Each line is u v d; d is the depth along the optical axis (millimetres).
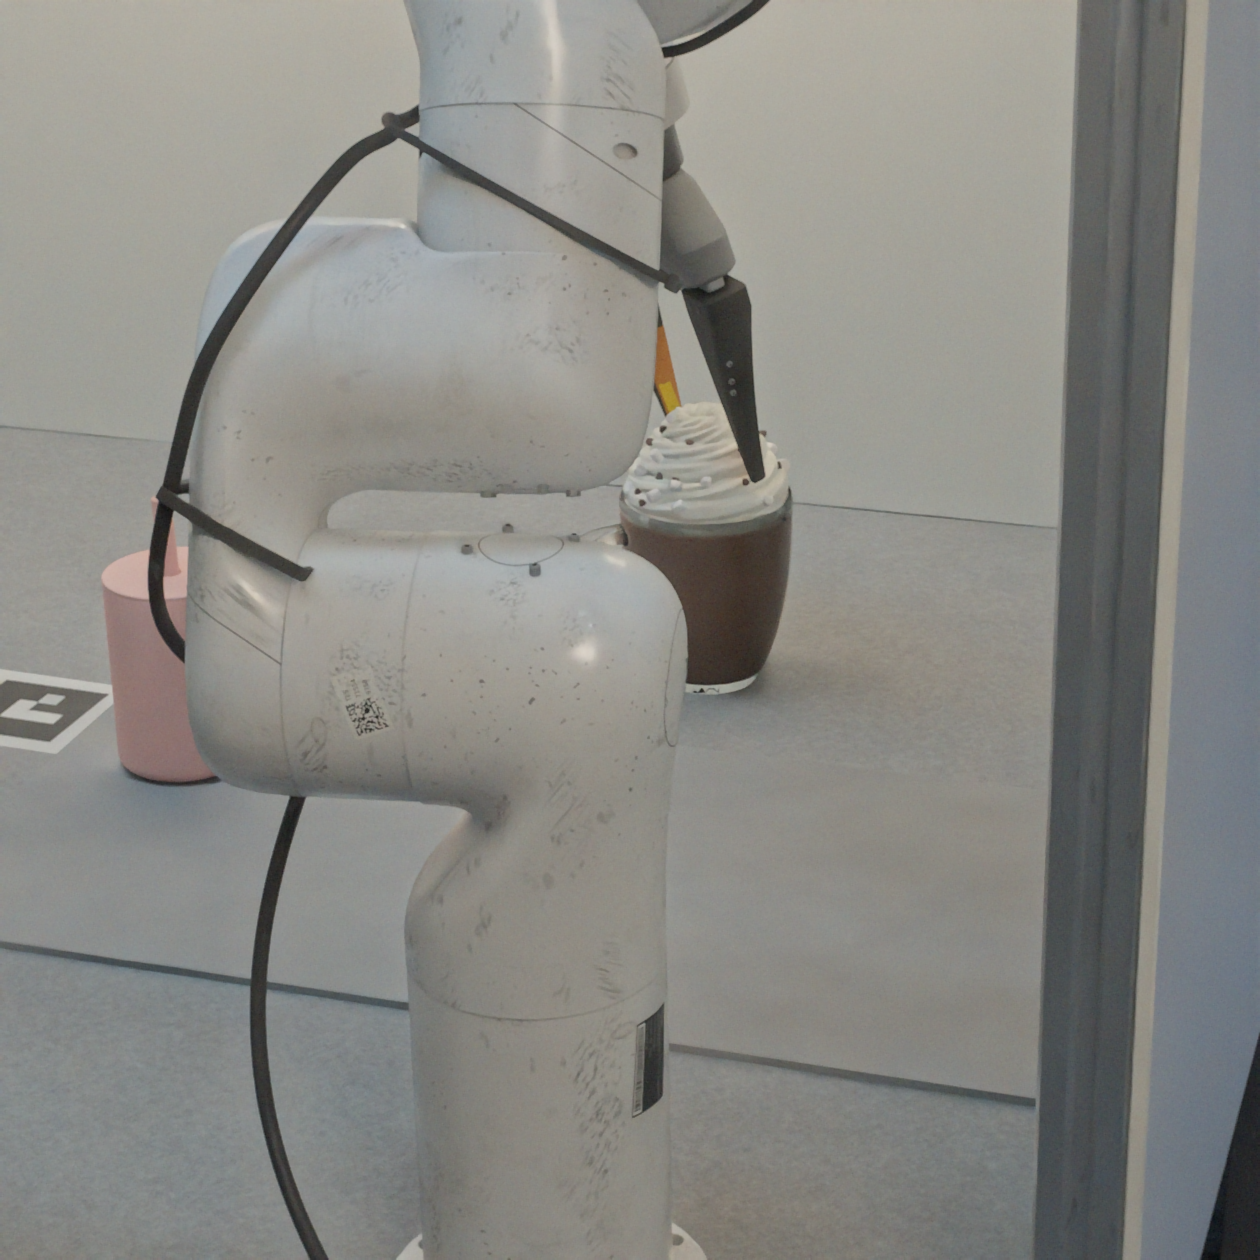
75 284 2051
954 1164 1254
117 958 1418
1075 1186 995
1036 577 1826
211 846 1519
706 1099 1303
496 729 1021
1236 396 994
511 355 1014
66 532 1928
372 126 1937
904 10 1800
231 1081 1325
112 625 1559
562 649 1017
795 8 1821
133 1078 1329
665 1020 1109
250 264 1035
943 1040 1335
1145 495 888
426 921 1074
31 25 1986
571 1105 1082
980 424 1886
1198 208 854
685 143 1876
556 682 1016
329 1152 1272
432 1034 1088
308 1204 1238
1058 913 950
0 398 2105
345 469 1045
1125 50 847
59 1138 1286
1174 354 869
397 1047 1348
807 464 1933
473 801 1047
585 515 1935
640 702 1024
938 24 1797
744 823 1530
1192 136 843
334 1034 1359
